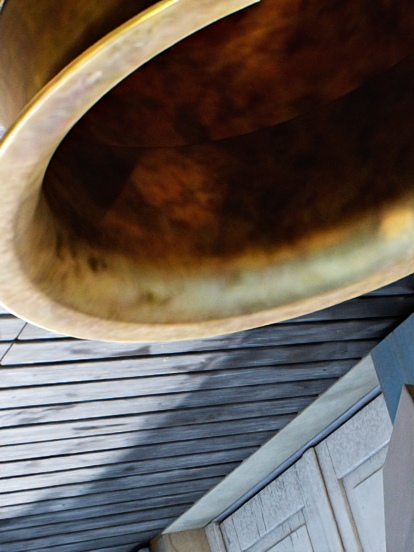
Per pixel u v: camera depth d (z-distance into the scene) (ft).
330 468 11.743
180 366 9.178
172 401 9.789
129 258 0.870
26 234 0.738
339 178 0.937
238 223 0.929
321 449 11.822
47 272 0.791
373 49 0.962
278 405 10.651
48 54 0.682
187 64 1.000
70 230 0.815
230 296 0.921
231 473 12.040
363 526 11.531
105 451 10.356
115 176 0.907
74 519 11.818
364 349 10.058
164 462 11.092
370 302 9.184
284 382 10.211
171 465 11.235
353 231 0.927
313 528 12.059
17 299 0.796
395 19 0.956
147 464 10.995
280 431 11.322
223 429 10.783
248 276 0.922
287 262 0.928
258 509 12.779
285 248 0.928
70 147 0.891
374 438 11.189
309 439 11.798
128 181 0.912
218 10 0.597
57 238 0.791
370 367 10.482
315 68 0.982
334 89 0.967
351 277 0.940
